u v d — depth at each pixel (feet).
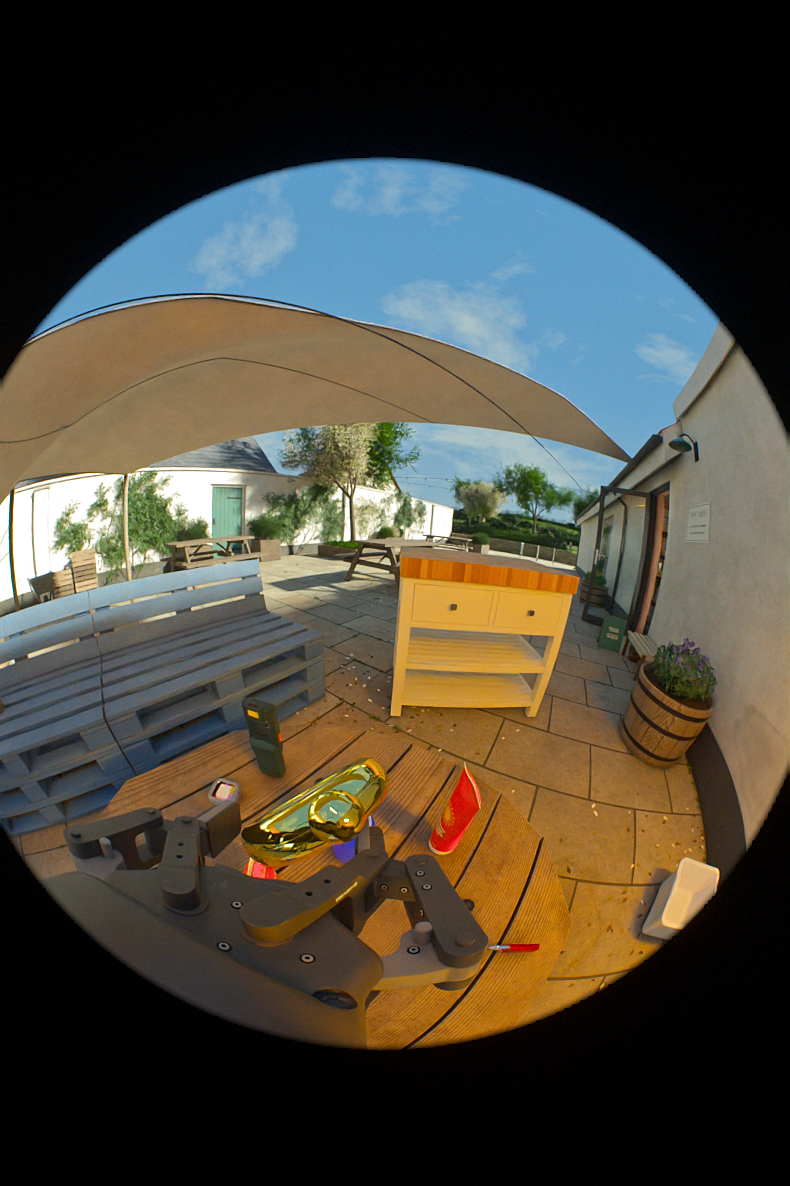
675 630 4.698
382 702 5.300
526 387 4.792
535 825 2.449
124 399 3.132
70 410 1.580
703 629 3.175
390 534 35.636
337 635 8.324
